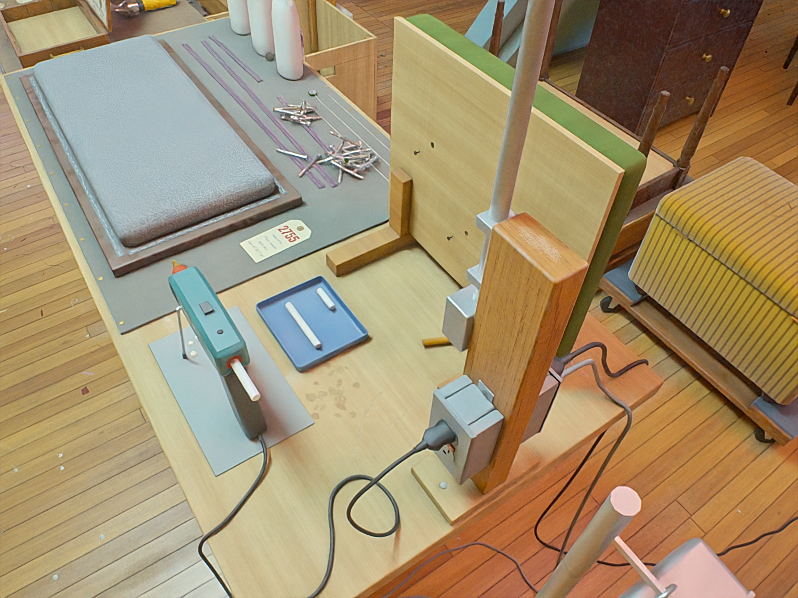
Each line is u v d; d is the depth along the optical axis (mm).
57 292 2154
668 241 1820
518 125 467
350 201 1178
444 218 968
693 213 1727
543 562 1607
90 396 1881
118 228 1024
